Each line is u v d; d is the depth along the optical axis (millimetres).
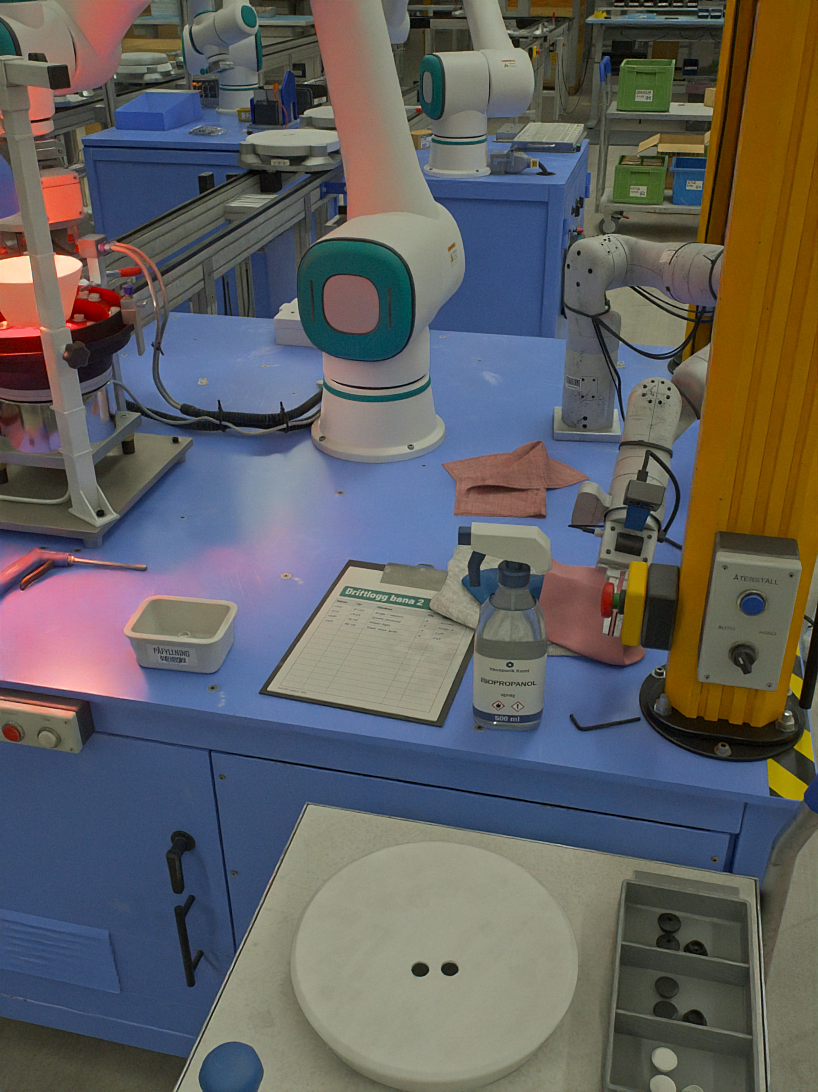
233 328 2455
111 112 5308
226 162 4354
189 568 1518
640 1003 934
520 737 1191
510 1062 853
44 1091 1696
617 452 1848
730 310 981
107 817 1390
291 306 2400
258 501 1697
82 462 1544
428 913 980
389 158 1780
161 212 4542
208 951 1478
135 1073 1722
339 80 1742
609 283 1764
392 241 1667
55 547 1573
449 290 1873
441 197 3587
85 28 1676
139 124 4612
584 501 1318
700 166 6539
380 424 1808
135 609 1426
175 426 1962
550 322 3704
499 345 2339
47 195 1637
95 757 1338
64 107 5096
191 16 4756
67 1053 1754
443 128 3537
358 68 1723
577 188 3946
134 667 1312
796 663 1308
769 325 965
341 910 984
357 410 1804
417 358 1791
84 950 1534
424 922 971
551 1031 878
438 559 1534
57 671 1306
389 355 1722
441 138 3563
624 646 1326
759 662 1068
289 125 4676
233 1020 927
